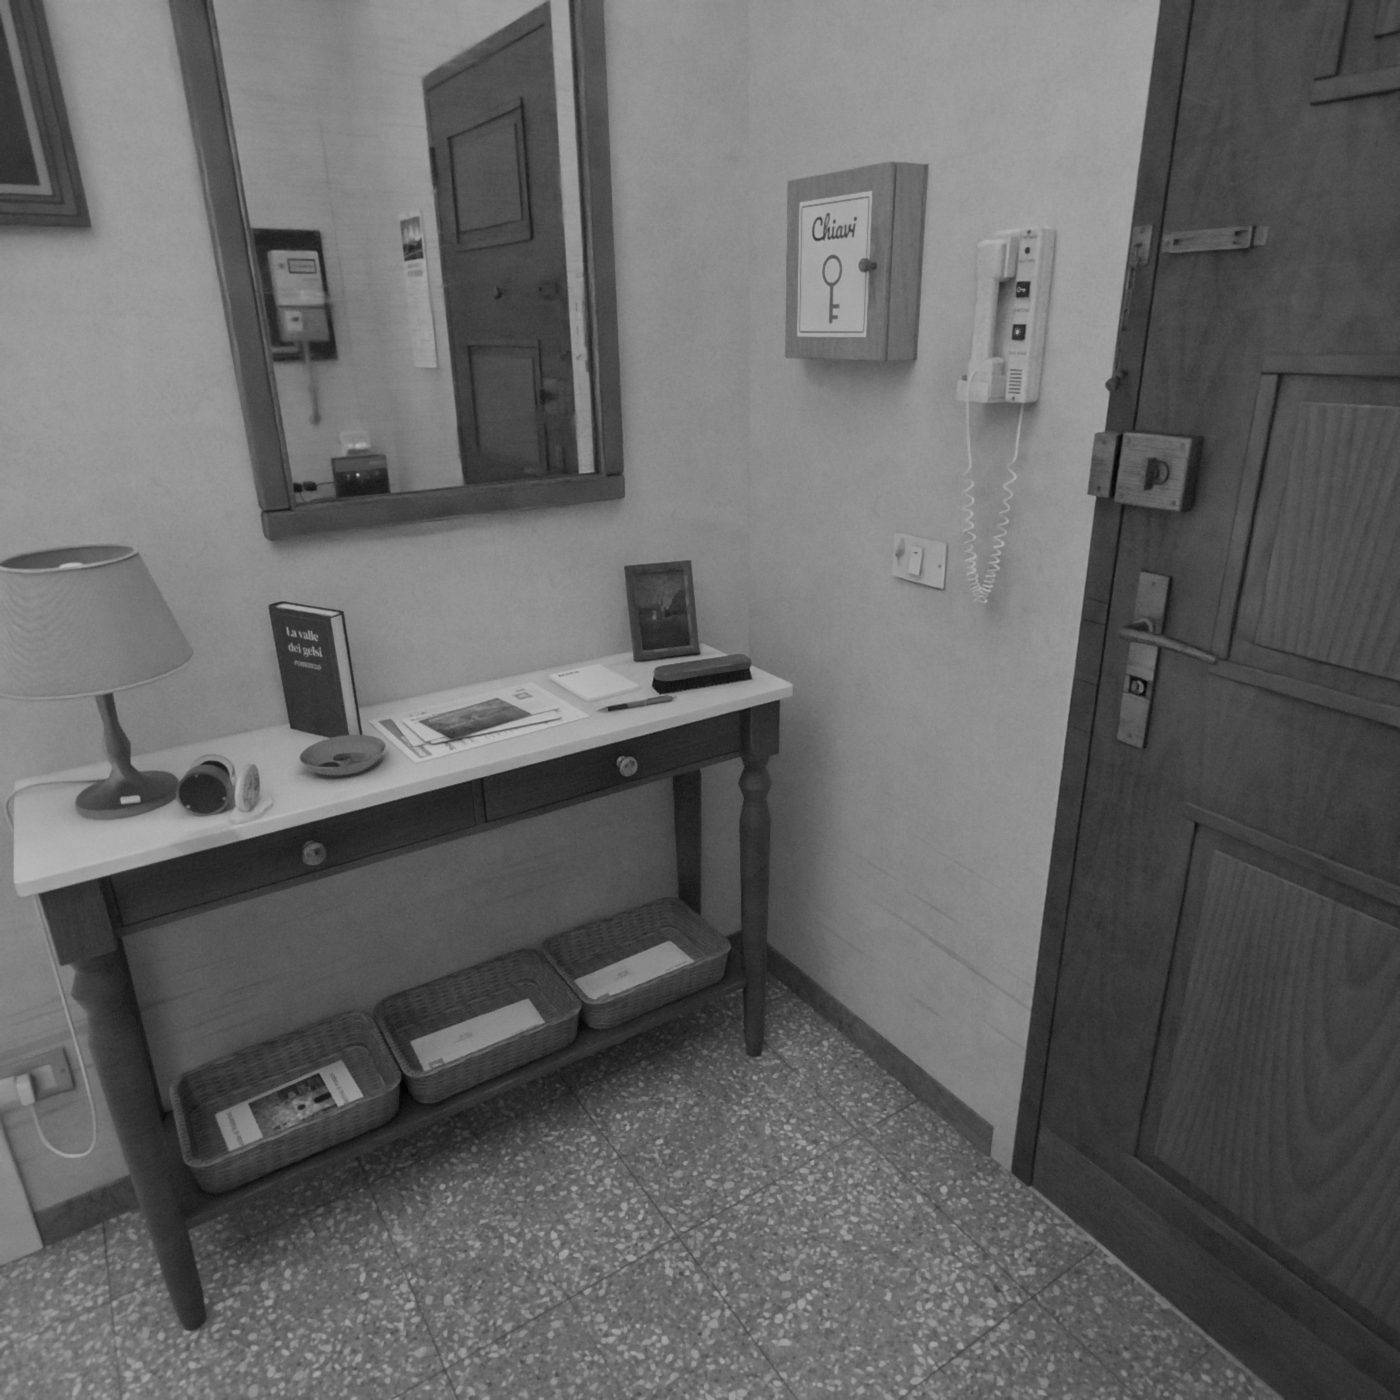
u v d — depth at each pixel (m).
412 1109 1.655
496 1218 1.689
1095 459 1.287
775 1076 1.993
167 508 1.436
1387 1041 1.155
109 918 1.252
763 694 1.715
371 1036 1.748
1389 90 0.961
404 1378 1.436
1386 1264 1.213
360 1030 1.781
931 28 1.392
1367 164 0.994
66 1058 1.582
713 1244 1.635
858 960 2.014
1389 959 1.133
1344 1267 1.260
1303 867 1.200
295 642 1.517
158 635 1.263
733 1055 2.052
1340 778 1.141
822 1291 1.553
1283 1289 1.347
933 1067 1.882
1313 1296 1.304
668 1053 2.060
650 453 1.842
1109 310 1.256
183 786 1.295
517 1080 1.721
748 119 1.752
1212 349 1.160
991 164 1.356
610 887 2.096
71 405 1.338
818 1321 1.507
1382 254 0.999
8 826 1.445
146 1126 1.363
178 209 1.339
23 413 1.312
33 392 1.311
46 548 1.286
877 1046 2.008
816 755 1.986
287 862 1.376
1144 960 1.424
